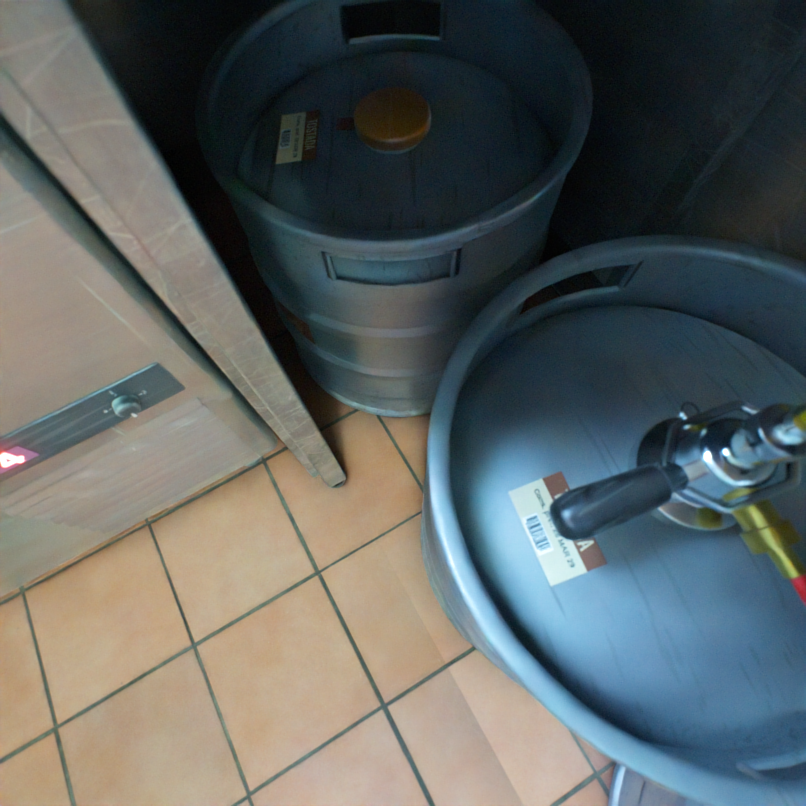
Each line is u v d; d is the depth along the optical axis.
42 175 0.235
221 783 0.591
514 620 0.343
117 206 0.197
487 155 0.487
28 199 0.234
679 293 0.433
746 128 0.434
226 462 0.591
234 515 0.713
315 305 0.515
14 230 0.242
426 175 0.475
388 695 0.619
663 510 0.323
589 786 0.577
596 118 0.582
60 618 0.668
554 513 0.274
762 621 0.323
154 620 0.663
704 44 0.439
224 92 0.500
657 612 0.326
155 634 0.656
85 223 0.265
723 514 0.319
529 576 0.345
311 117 0.511
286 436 0.551
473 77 0.541
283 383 0.385
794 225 0.446
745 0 0.398
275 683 0.629
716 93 0.450
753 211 0.472
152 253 0.223
